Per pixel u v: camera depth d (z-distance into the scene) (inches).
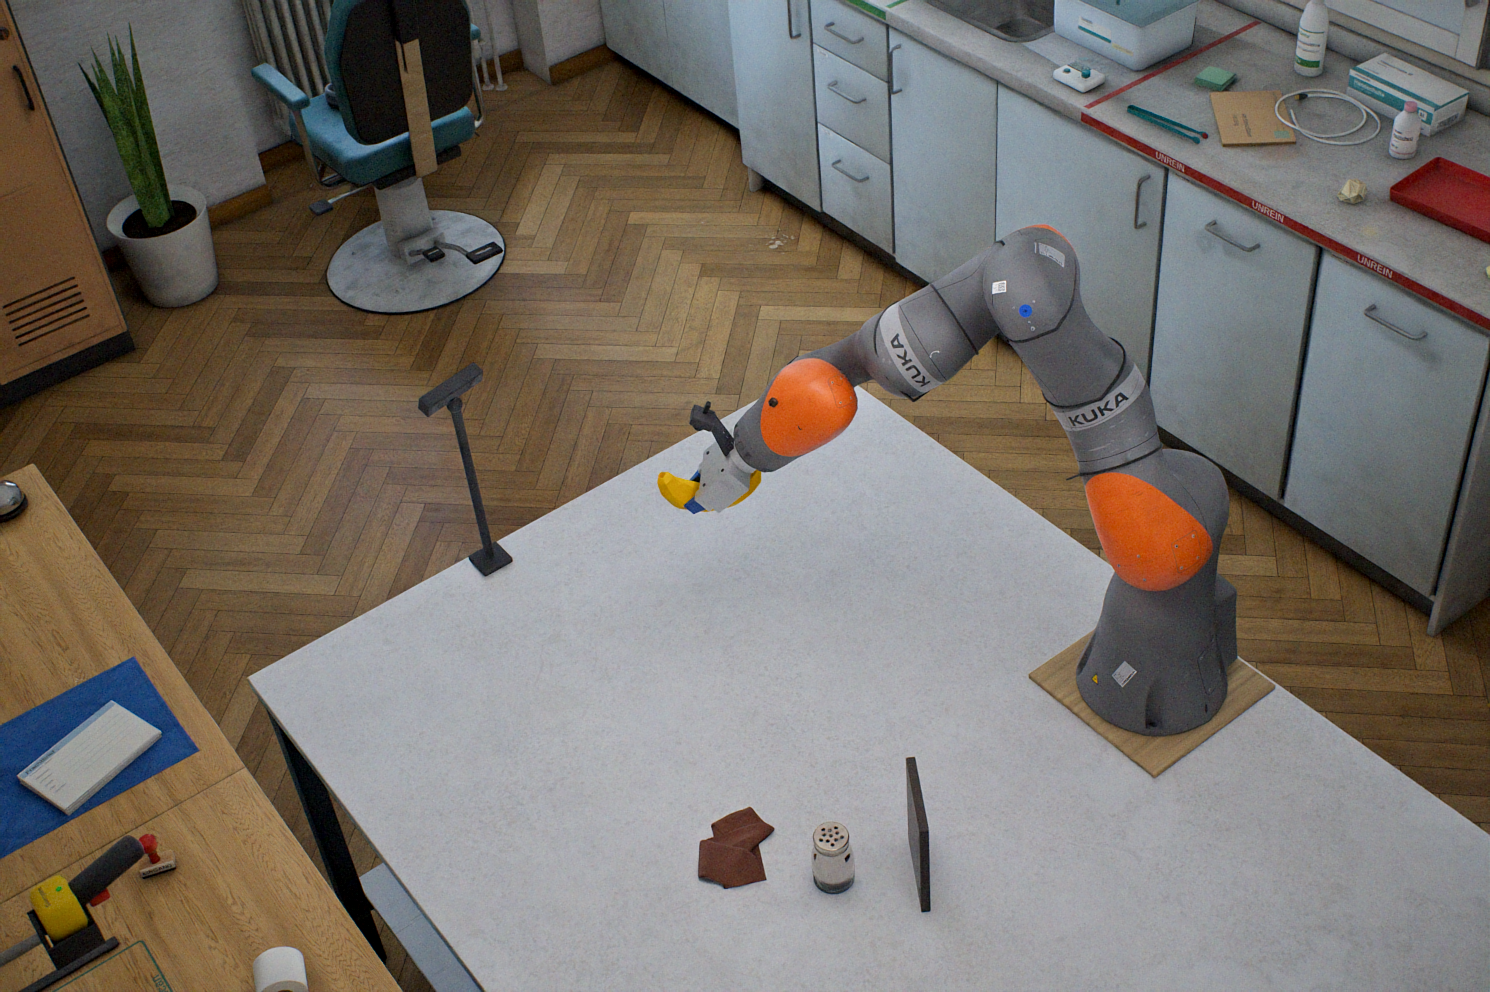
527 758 114.47
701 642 120.98
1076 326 97.69
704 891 105.66
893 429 136.27
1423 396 147.49
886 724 114.25
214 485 190.10
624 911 105.04
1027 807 108.43
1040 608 120.88
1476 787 147.73
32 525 132.02
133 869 107.22
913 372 101.92
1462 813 145.89
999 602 121.61
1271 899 102.18
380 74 190.52
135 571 180.81
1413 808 106.15
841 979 100.44
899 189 196.91
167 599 177.31
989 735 112.90
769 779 111.63
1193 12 169.57
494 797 112.27
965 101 180.23
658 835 109.03
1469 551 155.69
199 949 102.50
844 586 123.94
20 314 197.36
